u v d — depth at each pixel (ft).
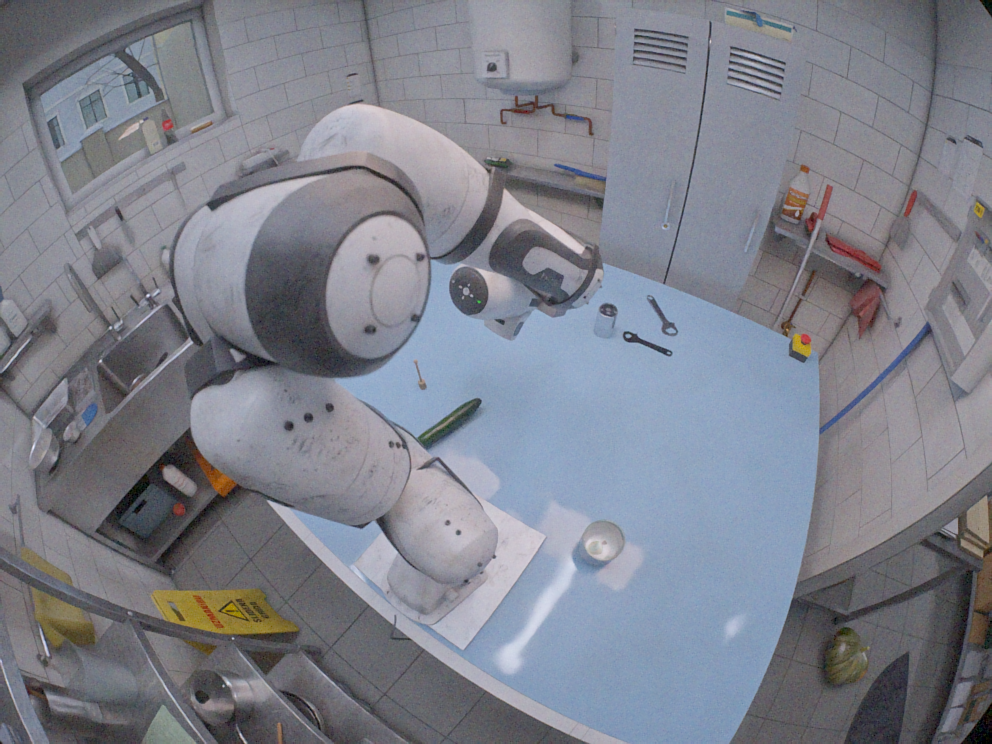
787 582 1.763
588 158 5.225
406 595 1.870
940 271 1.635
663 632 1.756
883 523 1.717
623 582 2.037
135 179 3.500
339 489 0.801
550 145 5.433
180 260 0.582
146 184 3.692
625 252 4.489
